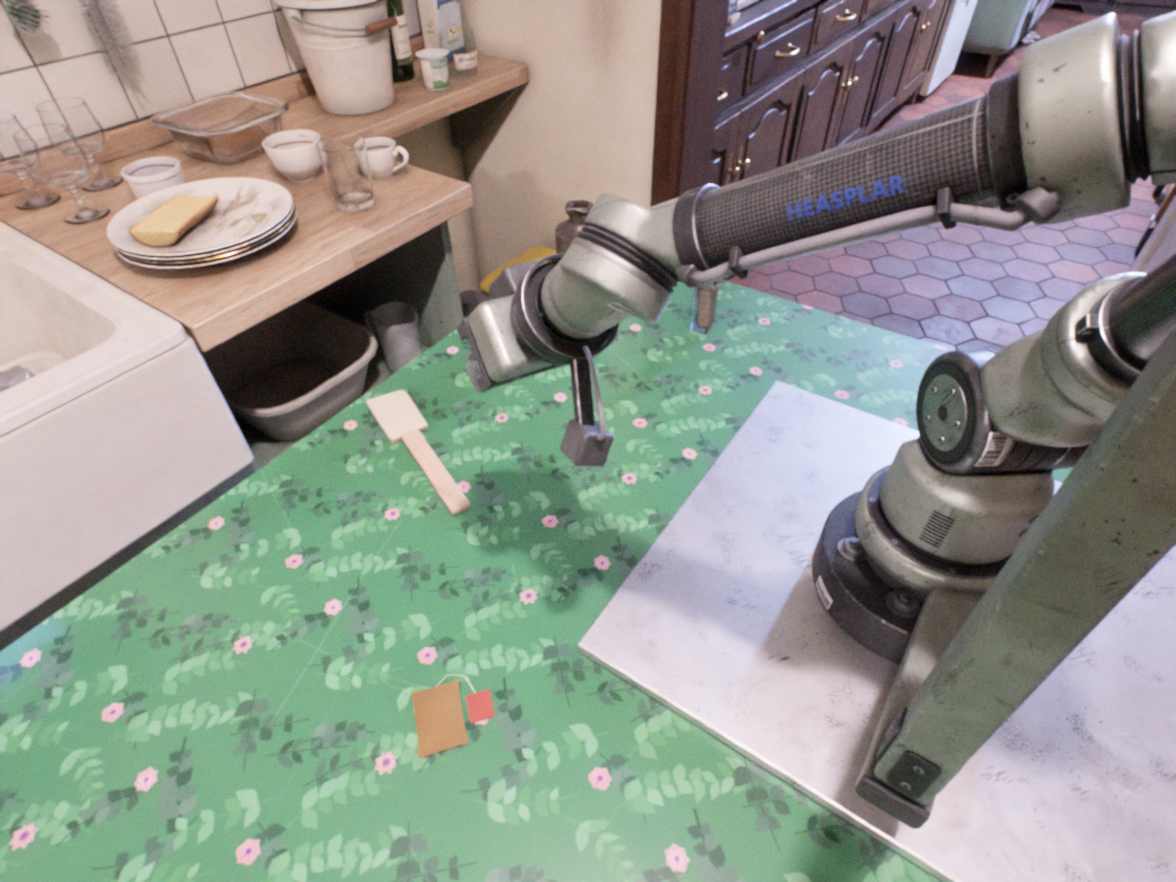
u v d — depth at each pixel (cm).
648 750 53.8
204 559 68.3
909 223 25.8
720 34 145.1
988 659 30.9
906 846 47.4
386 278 139.9
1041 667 29.5
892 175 25.7
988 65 420.1
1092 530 24.5
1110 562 24.8
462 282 214.8
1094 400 36.1
